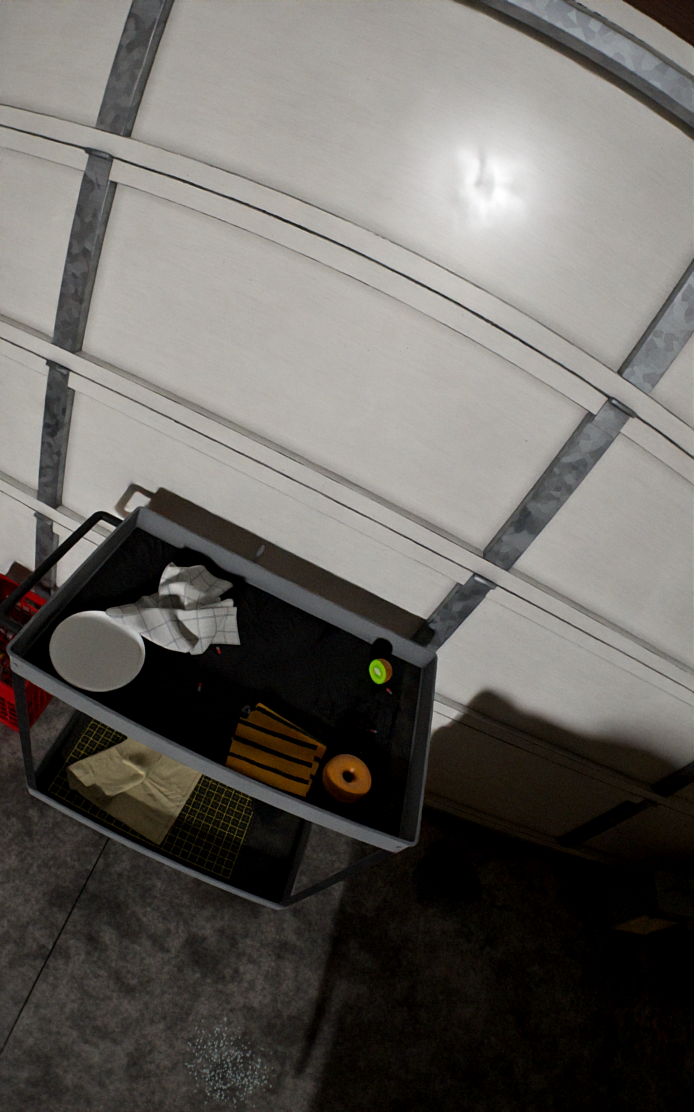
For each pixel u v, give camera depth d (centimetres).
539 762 151.1
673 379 83.9
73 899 115.5
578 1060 120.8
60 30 68.6
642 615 114.9
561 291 81.3
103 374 109.1
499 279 83.1
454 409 99.2
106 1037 92.5
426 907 152.6
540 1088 111.2
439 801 177.5
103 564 104.8
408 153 74.3
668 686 121.6
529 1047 121.9
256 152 79.0
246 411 110.2
